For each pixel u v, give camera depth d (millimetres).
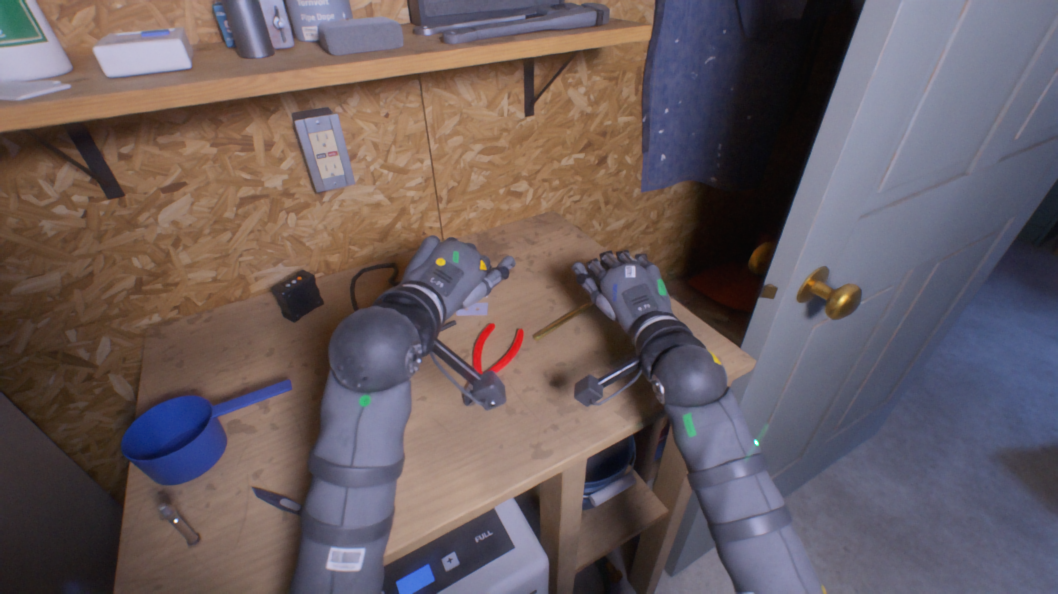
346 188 794
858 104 503
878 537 1304
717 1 933
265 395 563
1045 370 1770
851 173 568
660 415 604
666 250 1319
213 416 540
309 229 800
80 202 631
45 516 668
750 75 967
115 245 676
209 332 739
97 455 829
